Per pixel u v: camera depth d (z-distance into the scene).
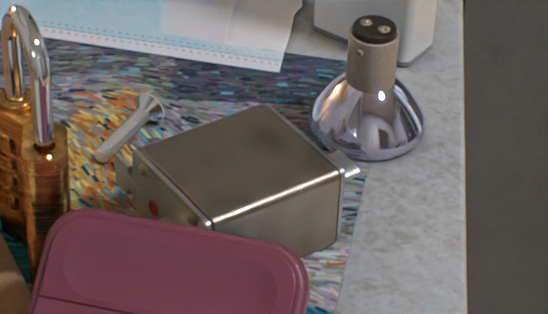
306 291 0.432
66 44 0.587
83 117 0.550
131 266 0.438
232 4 0.613
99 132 0.543
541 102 1.166
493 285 1.274
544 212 1.226
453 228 0.510
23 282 0.473
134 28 0.596
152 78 0.571
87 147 0.536
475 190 1.219
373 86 0.531
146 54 0.584
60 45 0.586
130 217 0.443
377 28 0.526
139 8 0.608
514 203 1.223
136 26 0.597
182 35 0.594
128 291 0.436
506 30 1.133
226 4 0.613
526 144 1.190
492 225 1.238
